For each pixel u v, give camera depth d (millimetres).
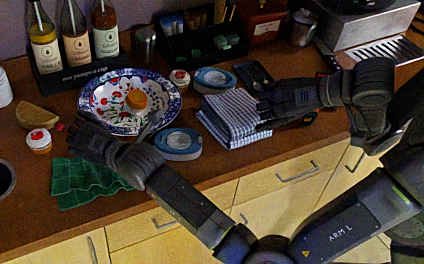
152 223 1119
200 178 1020
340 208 606
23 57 1214
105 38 1165
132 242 1152
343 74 750
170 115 1098
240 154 1069
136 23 1303
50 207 966
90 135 823
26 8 1127
